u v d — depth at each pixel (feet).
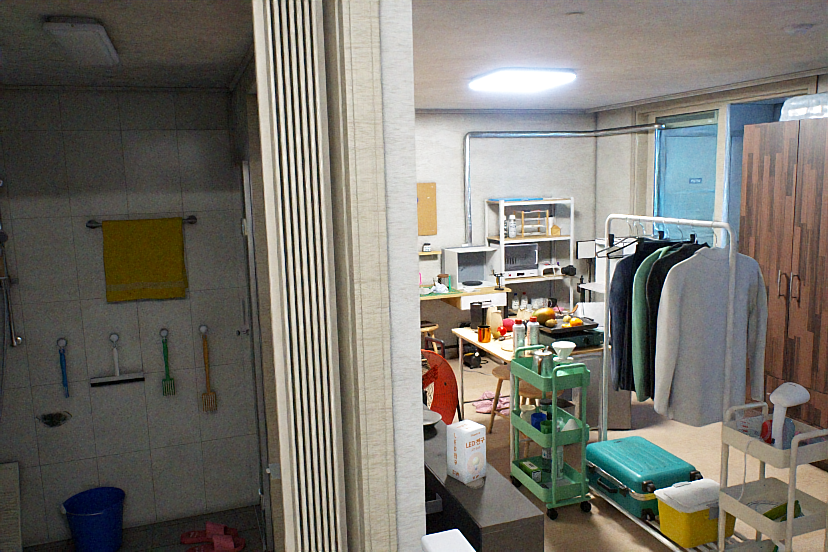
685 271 9.029
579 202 21.780
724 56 11.714
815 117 12.449
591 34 9.482
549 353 11.561
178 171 10.774
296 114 3.791
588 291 22.348
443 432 5.751
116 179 10.489
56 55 7.690
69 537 10.960
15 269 10.192
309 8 3.824
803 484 12.095
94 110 10.261
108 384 10.734
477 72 12.772
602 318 14.765
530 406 12.078
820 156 12.020
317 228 3.916
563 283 21.985
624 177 20.444
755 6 8.083
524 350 12.006
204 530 10.916
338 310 4.101
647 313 9.559
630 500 10.552
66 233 10.357
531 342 12.429
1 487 10.425
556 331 12.469
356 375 3.847
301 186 3.853
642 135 19.800
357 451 3.972
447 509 4.731
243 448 11.725
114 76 9.324
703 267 9.093
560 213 21.600
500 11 7.974
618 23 8.814
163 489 11.362
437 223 20.238
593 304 14.973
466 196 20.201
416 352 3.937
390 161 3.731
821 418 12.405
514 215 20.101
